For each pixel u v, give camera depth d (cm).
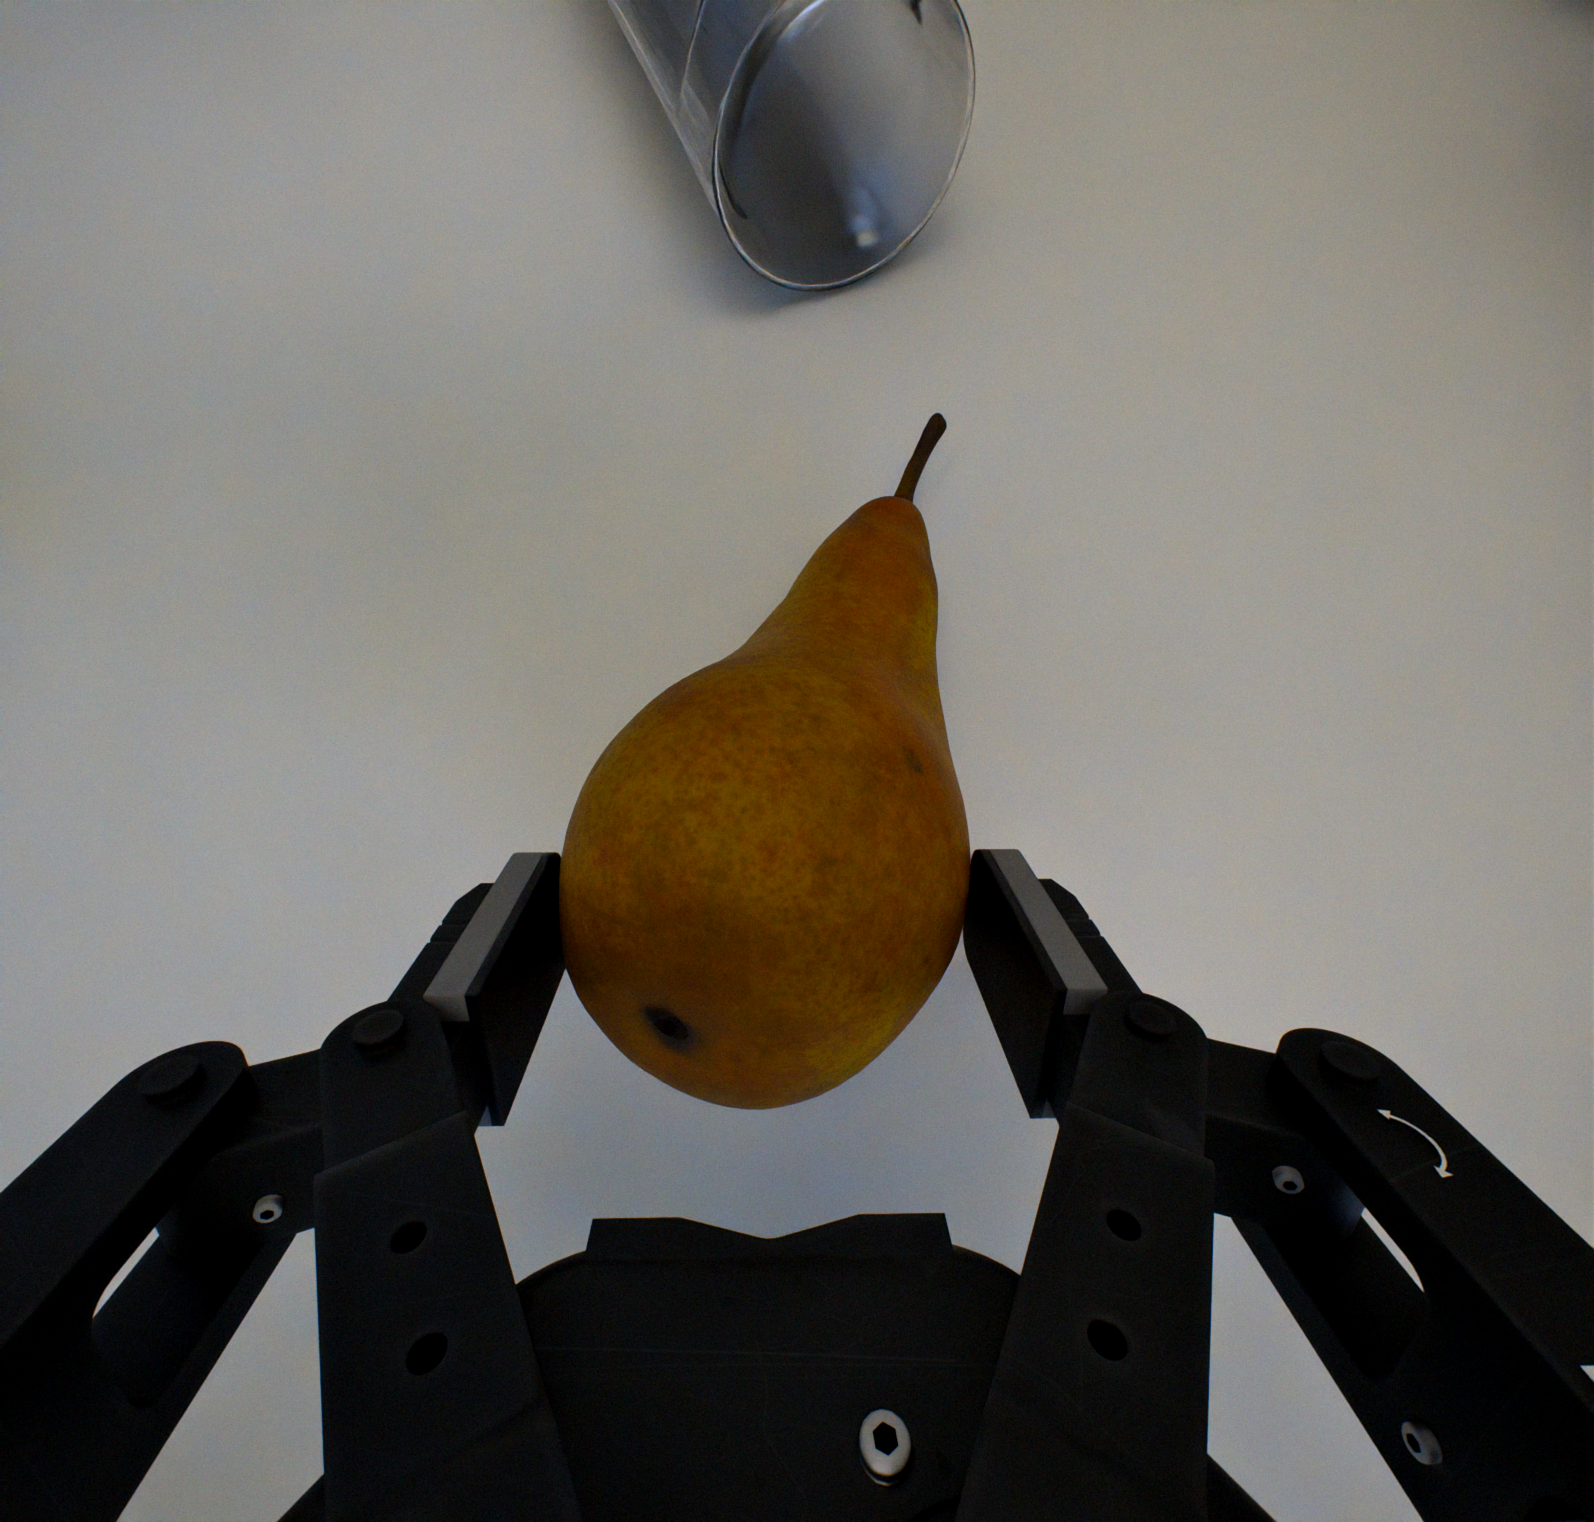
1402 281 20.7
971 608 18.6
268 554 21.3
